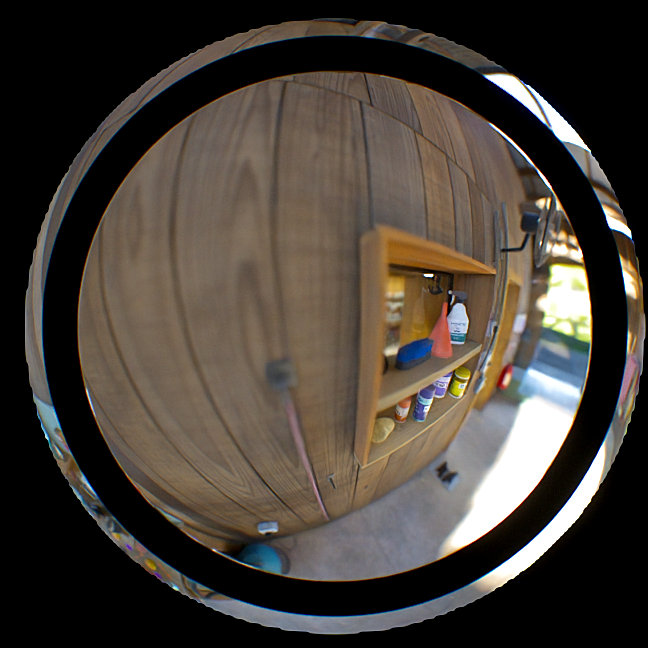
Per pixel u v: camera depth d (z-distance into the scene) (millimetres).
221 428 245
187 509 235
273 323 243
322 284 259
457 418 970
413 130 232
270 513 405
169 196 121
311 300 258
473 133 327
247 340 232
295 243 223
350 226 250
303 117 149
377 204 256
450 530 479
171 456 200
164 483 192
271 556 331
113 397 127
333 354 304
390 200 264
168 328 173
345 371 328
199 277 179
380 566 347
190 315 185
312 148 180
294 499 421
